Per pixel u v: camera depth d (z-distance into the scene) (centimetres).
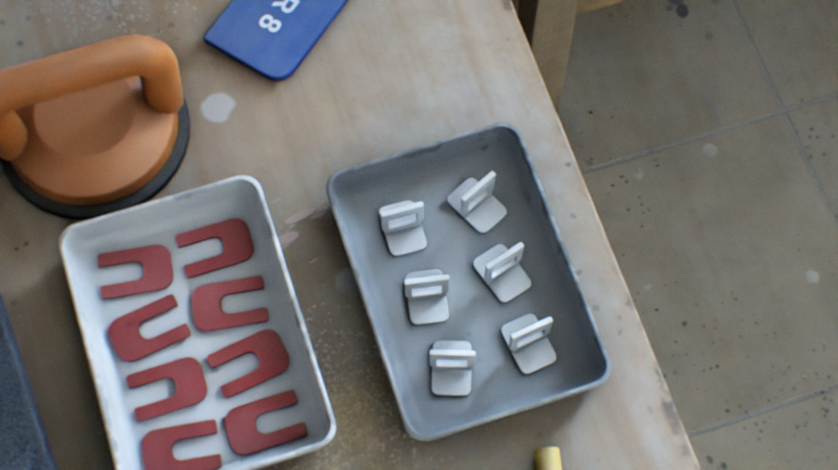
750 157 180.2
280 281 87.8
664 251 175.6
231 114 92.9
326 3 95.2
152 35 95.0
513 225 89.8
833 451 166.7
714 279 174.3
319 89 93.6
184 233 89.3
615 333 87.6
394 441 85.2
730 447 166.9
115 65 84.8
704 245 175.9
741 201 178.0
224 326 87.1
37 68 84.3
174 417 85.4
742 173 179.4
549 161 91.7
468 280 88.5
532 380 86.2
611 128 181.6
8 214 90.4
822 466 166.1
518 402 85.6
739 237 176.3
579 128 181.6
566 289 87.7
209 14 95.6
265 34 94.3
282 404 85.4
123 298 88.0
